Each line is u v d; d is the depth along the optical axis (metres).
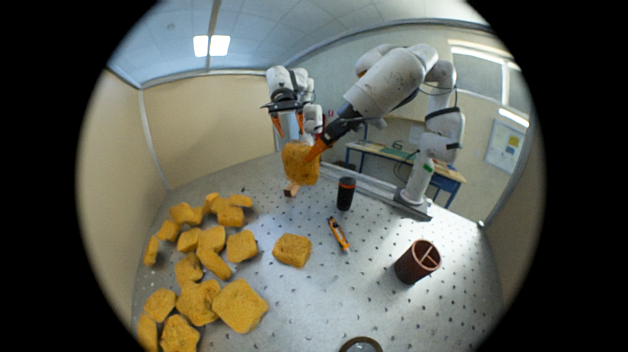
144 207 0.266
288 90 0.272
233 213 0.382
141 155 0.295
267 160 1.091
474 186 0.749
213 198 0.415
